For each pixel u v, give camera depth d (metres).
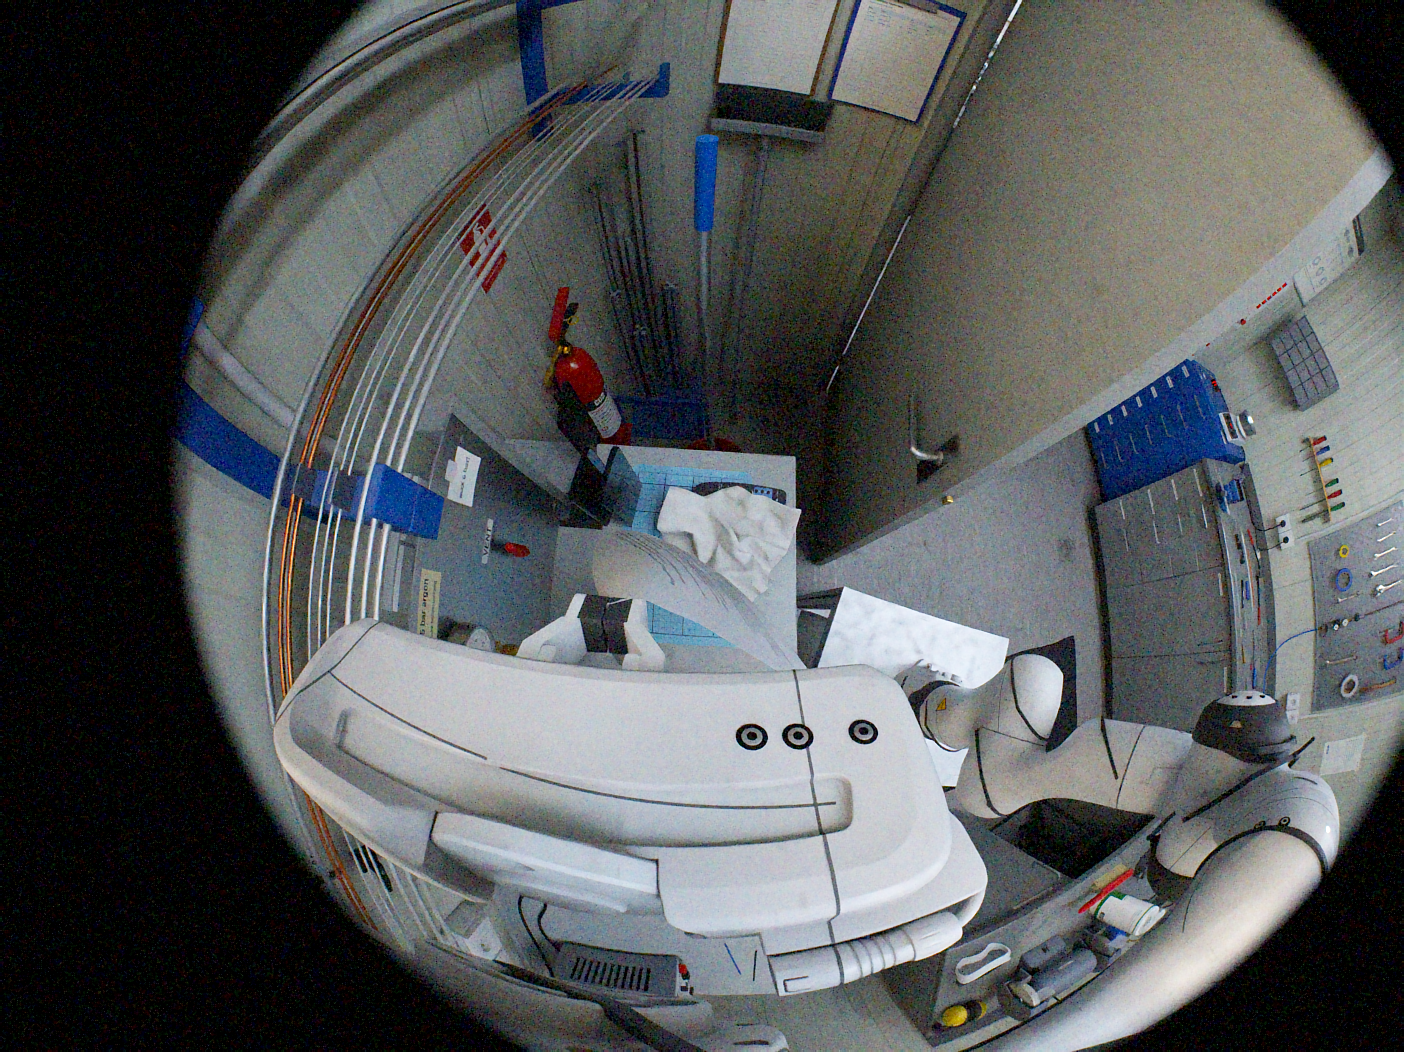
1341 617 0.505
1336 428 0.670
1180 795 0.151
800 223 0.988
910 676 0.713
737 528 0.614
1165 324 0.232
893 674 0.741
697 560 0.346
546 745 0.061
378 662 0.053
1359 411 0.503
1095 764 0.275
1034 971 0.293
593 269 0.913
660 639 0.539
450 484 0.254
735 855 0.051
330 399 0.133
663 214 0.911
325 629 0.147
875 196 0.899
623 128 0.634
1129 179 0.244
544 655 0.094
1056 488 2.010
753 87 0.592
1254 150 0.090
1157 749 0.231
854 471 1.168
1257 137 0.079
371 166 0.126
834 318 1.391
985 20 0.385
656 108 0.604
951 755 0.693
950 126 0.669
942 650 0.782
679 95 0.584
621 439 1.079
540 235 0.586
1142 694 1.318
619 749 0.068
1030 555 1.803
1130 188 0.246
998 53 0.446
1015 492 1.920
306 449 0.114
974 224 0.591
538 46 0.261
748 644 0.192
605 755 0.065
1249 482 1.256
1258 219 0.115
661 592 0.157
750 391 1.761
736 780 0.069
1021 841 1.204
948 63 0.516
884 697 0.100
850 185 0.867
